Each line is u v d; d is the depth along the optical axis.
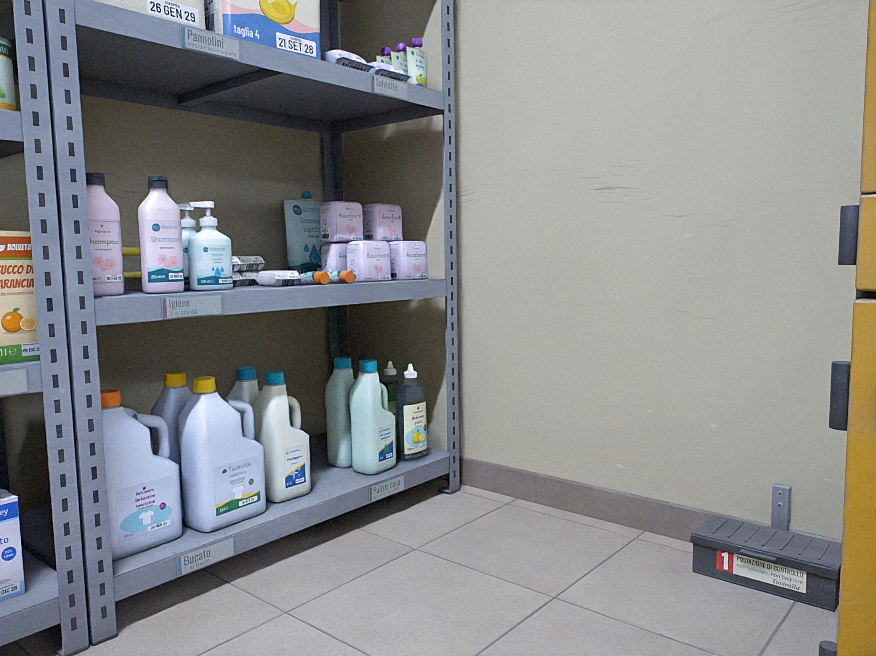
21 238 1.015
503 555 1.405
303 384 1.973
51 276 1.017
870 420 0.692
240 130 1.771
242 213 1.790
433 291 1.676
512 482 1.737
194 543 1.243
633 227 1.479
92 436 1.075
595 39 1.496
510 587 1.270
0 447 1.380
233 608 1.209
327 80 1.391
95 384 1.074
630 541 1.468
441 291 1.699
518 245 1.672
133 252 1.362
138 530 1.199
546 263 1.626
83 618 1.081
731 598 1.216
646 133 1.442
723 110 1.339
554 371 1.639
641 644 1.078
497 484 1.769
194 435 1.268
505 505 1.687
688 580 1.286
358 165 2.004
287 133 1.883
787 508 1.310
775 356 1.319
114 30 1.068
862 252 0.688
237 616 1.182
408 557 1.404
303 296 1.376
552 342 1.635
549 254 1.619
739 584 1.262
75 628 1.072
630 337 1.506
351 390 1.618
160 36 1.124
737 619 1.147
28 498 1.439
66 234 1.030
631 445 1.528
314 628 1.140
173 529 1.251
